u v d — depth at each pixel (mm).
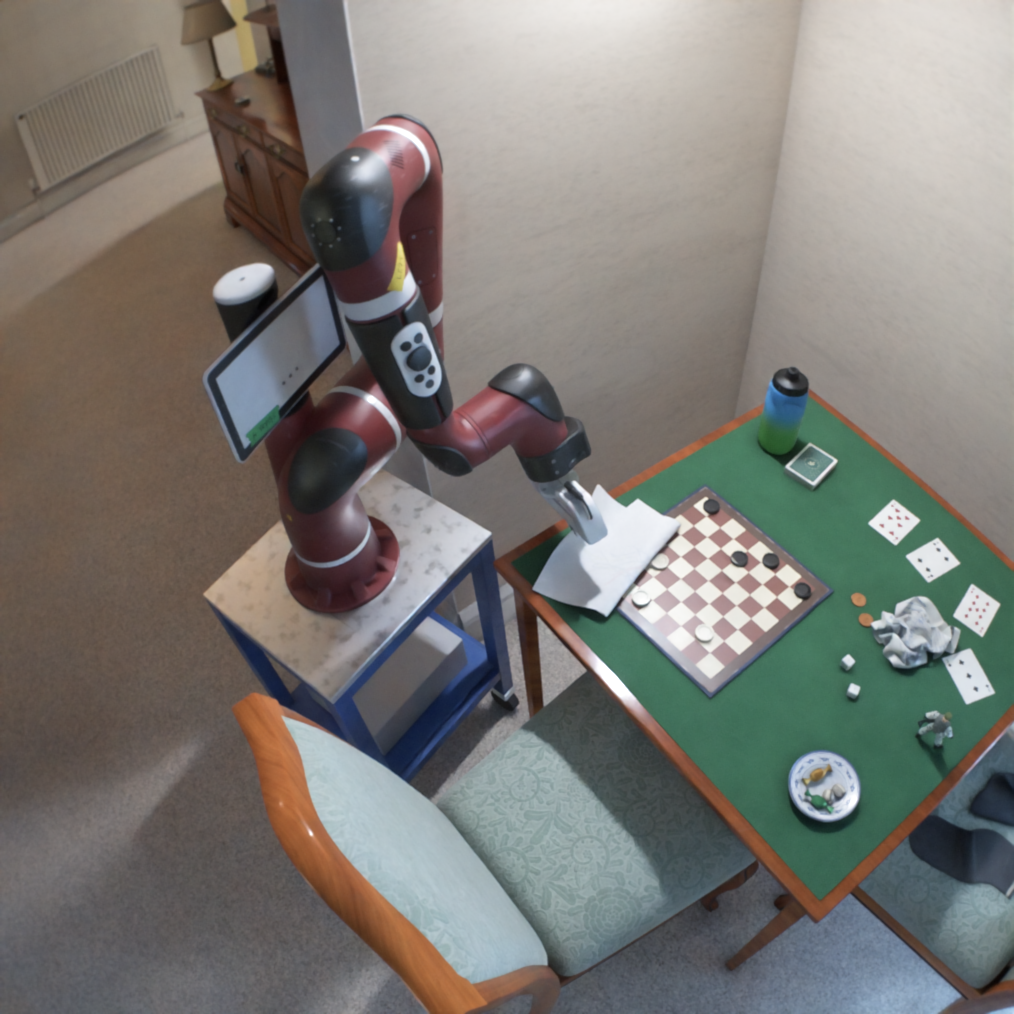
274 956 1700
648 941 1731
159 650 2079
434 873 912
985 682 1238
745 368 1953
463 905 912
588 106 1063
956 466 1567
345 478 1080
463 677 1789
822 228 1457
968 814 1327
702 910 1763
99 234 3310
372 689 1662
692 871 1313
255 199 2791
